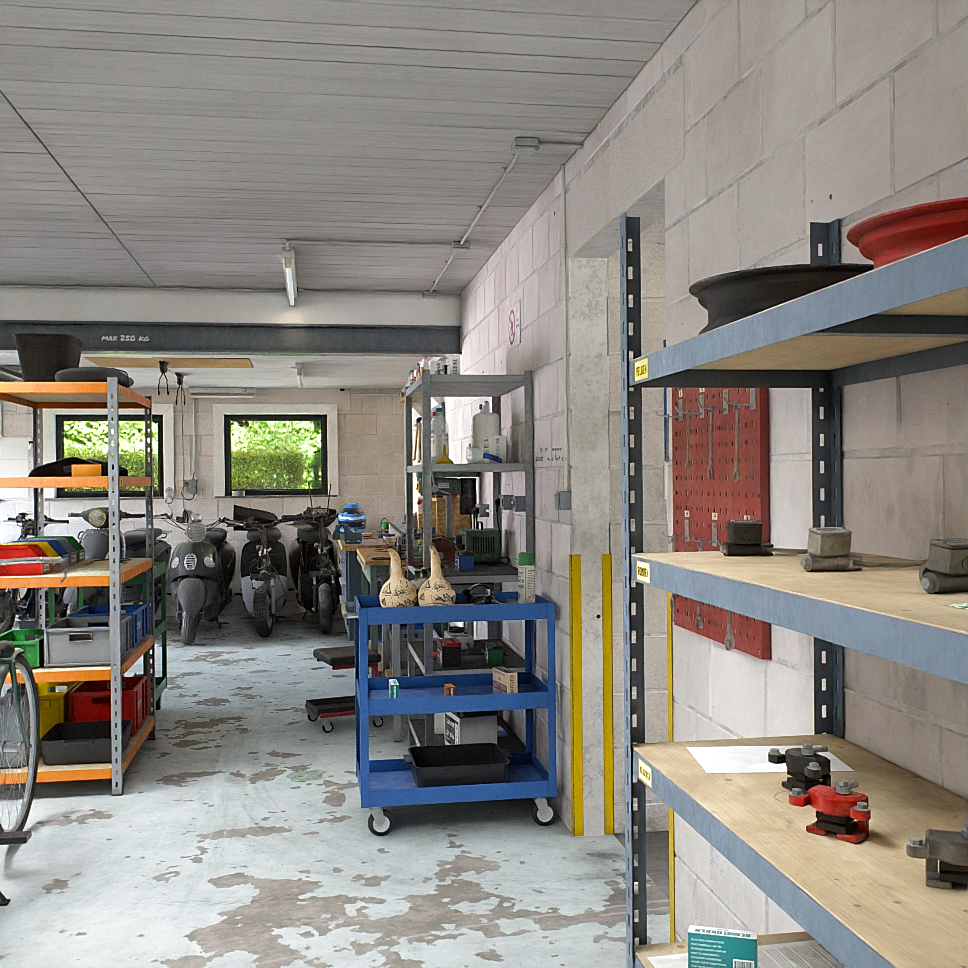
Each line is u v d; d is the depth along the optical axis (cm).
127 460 1199.1
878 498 185.0
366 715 402.0
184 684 715.0
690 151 273.8
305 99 332.9
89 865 379.2
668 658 293.8
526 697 412.2
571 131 366.5
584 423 403.7
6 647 390.1
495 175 418.9
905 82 175.2
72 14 270.6
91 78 314.1
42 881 364.4
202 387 1072.8
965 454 160.6
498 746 443.0
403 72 311.6
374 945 311.8
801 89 212.1
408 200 455.1
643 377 182.0
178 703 654.1
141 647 524.3
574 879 361.4
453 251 538.4
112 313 653.3
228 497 1082.0
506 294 530.1
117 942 315.5
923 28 169.9
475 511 589.2
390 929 322.7
